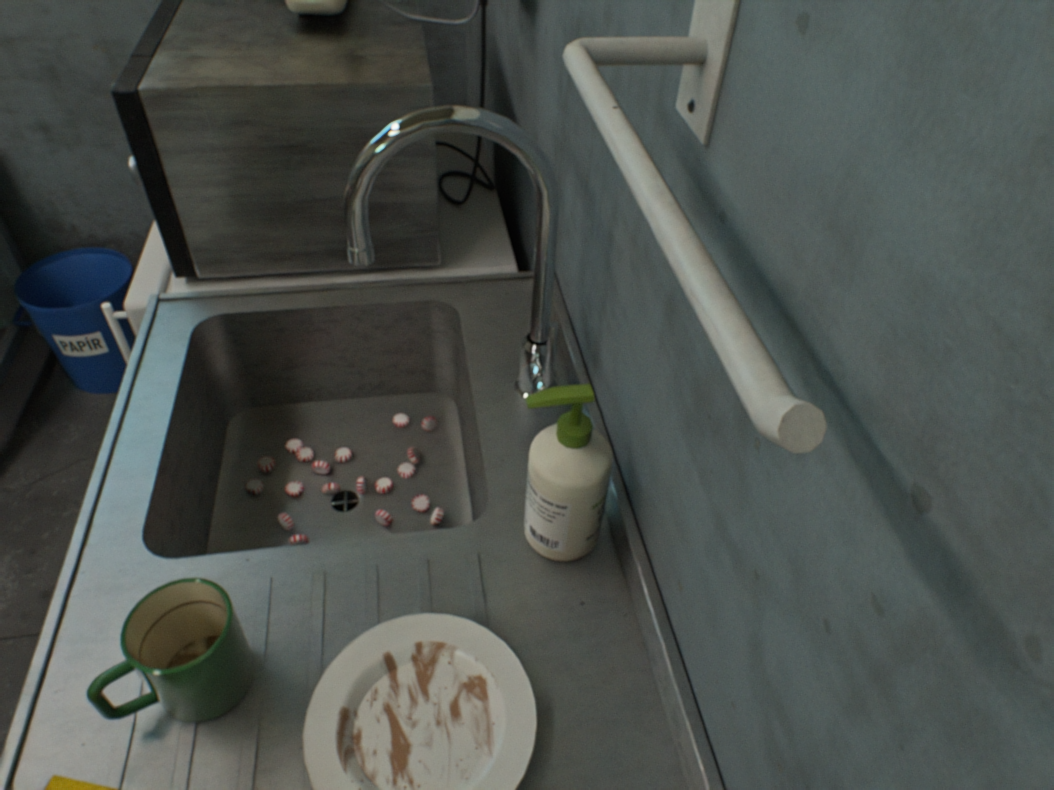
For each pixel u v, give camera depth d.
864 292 0.335
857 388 0.347
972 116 0.264
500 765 0.586
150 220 2.120
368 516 0.991
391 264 1.119
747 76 0.428
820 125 0.359
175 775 0.584
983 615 0.279
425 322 1.069
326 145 0.976
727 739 0.544
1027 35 0.239
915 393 0.307
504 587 0.720
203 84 0.906
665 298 0.596
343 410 1.128
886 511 0.333
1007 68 0.248
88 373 2.035
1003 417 0.262
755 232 0.434
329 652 0.665
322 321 1.037
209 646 0.656
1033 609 0.256
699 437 0.548
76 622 0.674
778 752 0.462
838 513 0.372
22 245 2.107
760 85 0.414
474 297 1.053
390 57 0.998
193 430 0.944
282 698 0.633
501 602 0.709
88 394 2.096
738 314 0.263
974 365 0.273
